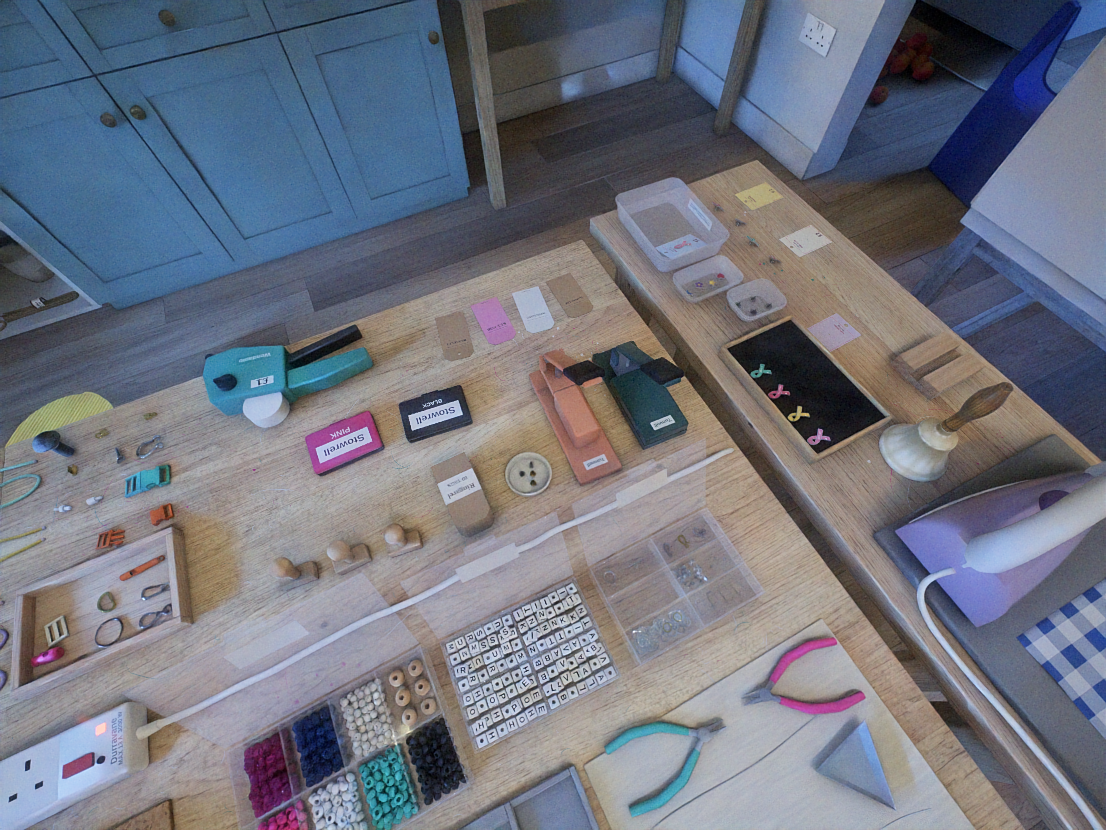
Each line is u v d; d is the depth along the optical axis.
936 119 2.276
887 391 0.699
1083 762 0.475
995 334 1.669
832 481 0.635
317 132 1.604
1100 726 0.488
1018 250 0.802
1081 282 0.742
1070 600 0.546
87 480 0.663
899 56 2.414
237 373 0.692
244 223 1.734
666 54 2.368
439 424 0.672
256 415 0.669
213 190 1.611
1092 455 0.643
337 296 1.831
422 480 0.650
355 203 1.844
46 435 0.646
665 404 0.665
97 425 0.705
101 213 1.526
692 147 2.220
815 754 0.492
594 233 0.899
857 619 0.554
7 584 0.598
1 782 0.475
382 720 0.506
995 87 1.797
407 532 0.600
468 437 0.680
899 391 0.698
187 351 1.723
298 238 1.854
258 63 1.402
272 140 1.573
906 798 0.473
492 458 0.664
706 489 0.634
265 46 1.380
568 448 0.655
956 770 0.485
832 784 0.480
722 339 0.751
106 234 1.576
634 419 0.656
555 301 0.798
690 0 2.265
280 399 0.680
